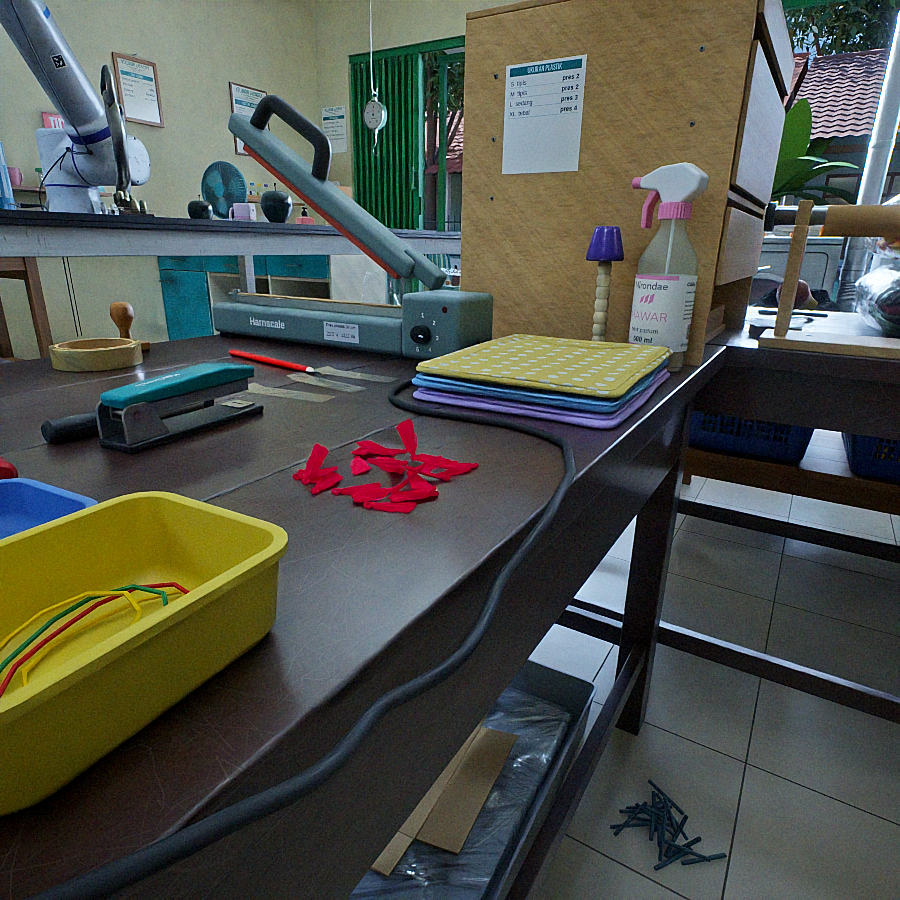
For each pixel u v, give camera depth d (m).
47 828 0.152
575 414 0.498
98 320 3.629
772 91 0.811
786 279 0.899
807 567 1.711
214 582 0.188
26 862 0.143
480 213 0.857
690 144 0.697
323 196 0.768
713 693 1.219
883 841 0.920
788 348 0.901
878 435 0.893
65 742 0.156
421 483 0.370
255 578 0.206
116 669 0.164
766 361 0.910
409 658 0.240
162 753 0.174
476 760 0.984
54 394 0.567
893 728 1.139
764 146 0.846
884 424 0.885
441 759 0.368
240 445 0.436
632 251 0.763
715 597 1.555
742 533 1.908
